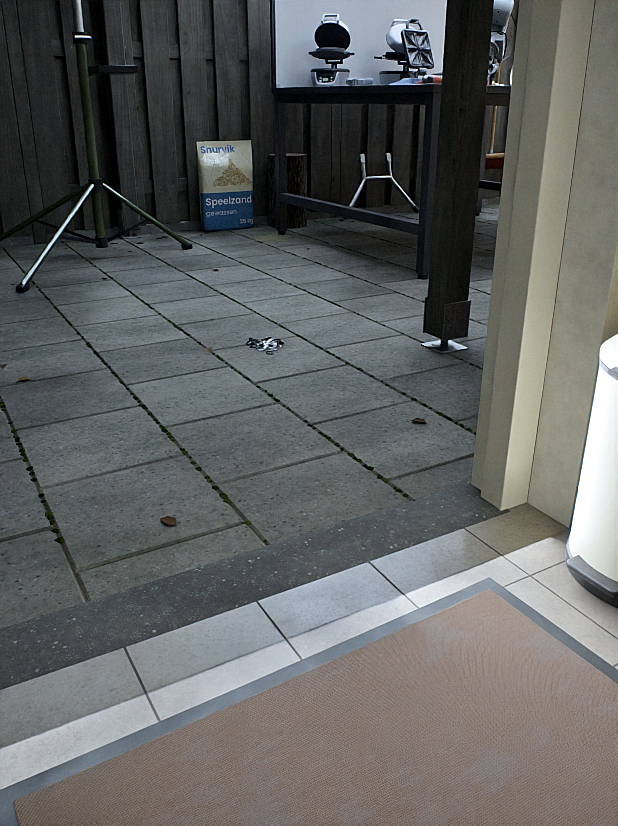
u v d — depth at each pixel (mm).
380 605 1051
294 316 2452
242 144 3970
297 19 3611
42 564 1141
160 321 2394
